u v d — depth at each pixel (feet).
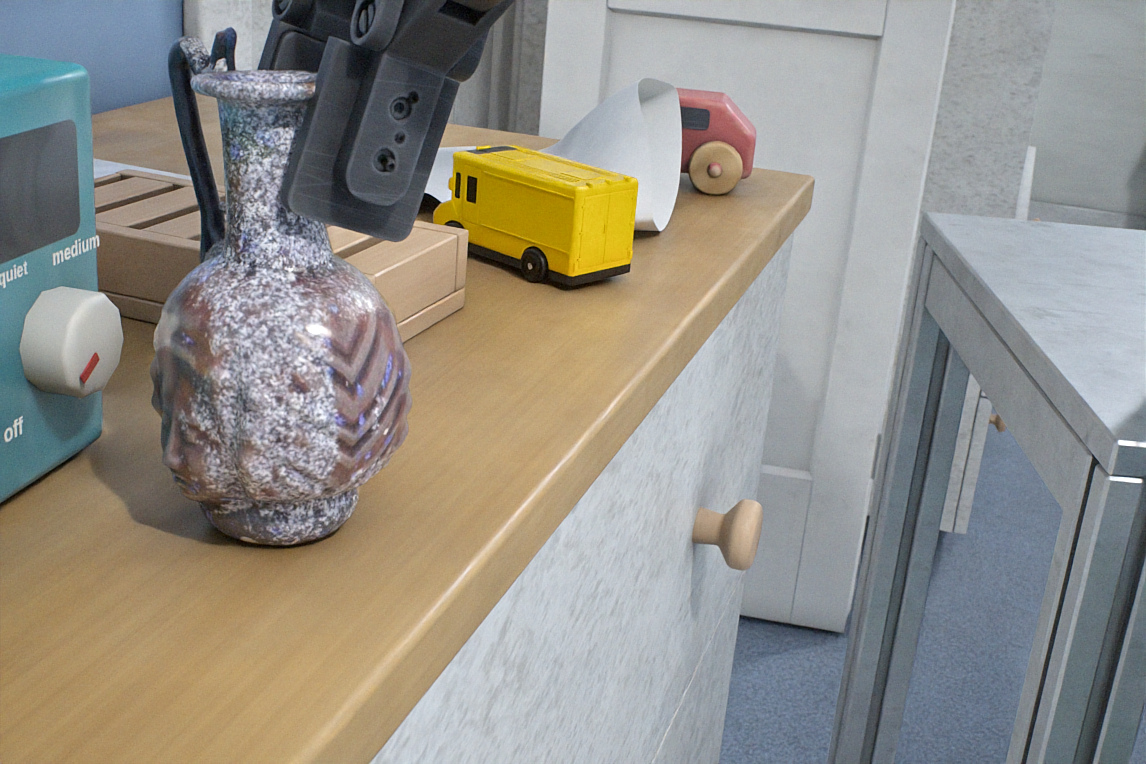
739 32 5.435
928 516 3.238
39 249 1.142
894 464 3.196
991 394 2.517
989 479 7.921
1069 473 2.096
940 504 3.226
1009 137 6.063
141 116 2.693
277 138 1.061
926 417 3.177
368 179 1.049
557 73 5.601
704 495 2.263
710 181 2.435
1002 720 5.661
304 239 1.079
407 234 1.106
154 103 2.821
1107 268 2.777
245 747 0.895
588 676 1.703
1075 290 2.608
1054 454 2.167
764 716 5.555
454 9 1.008
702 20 5.441
